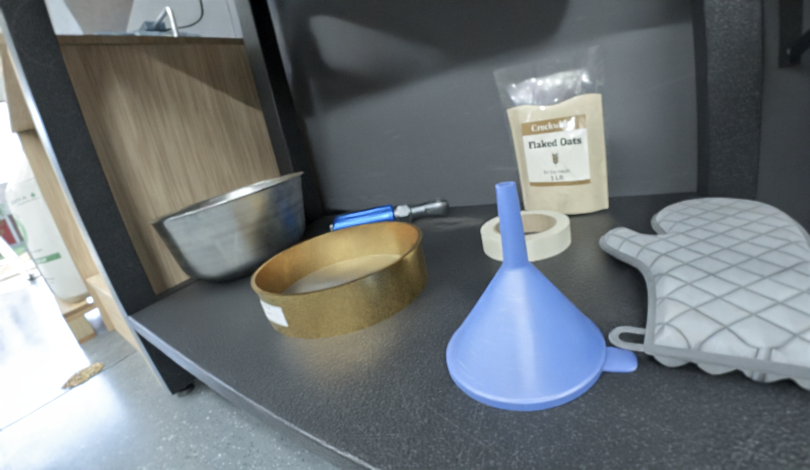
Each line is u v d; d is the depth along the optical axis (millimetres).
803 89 339
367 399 222
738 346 147
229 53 752
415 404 208
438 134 676
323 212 951
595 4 440
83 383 674
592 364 185
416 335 285
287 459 398
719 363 150
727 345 148
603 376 185
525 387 181
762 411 130
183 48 657
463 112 630
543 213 427
